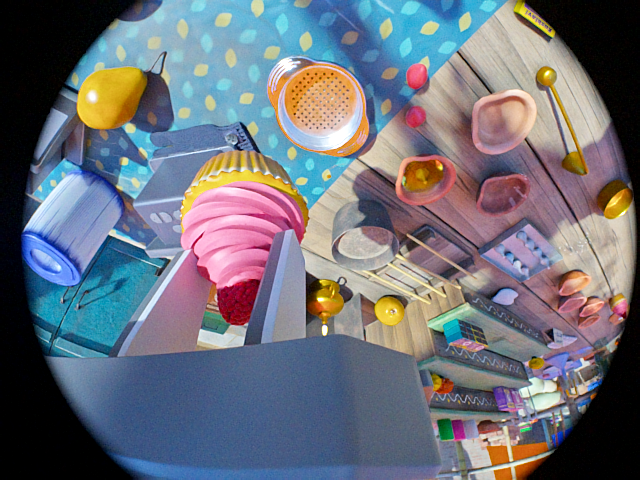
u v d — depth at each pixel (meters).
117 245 1.509
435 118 0.310
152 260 1.605
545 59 0.250
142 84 0.250
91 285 1.310
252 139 0.328
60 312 1.138
